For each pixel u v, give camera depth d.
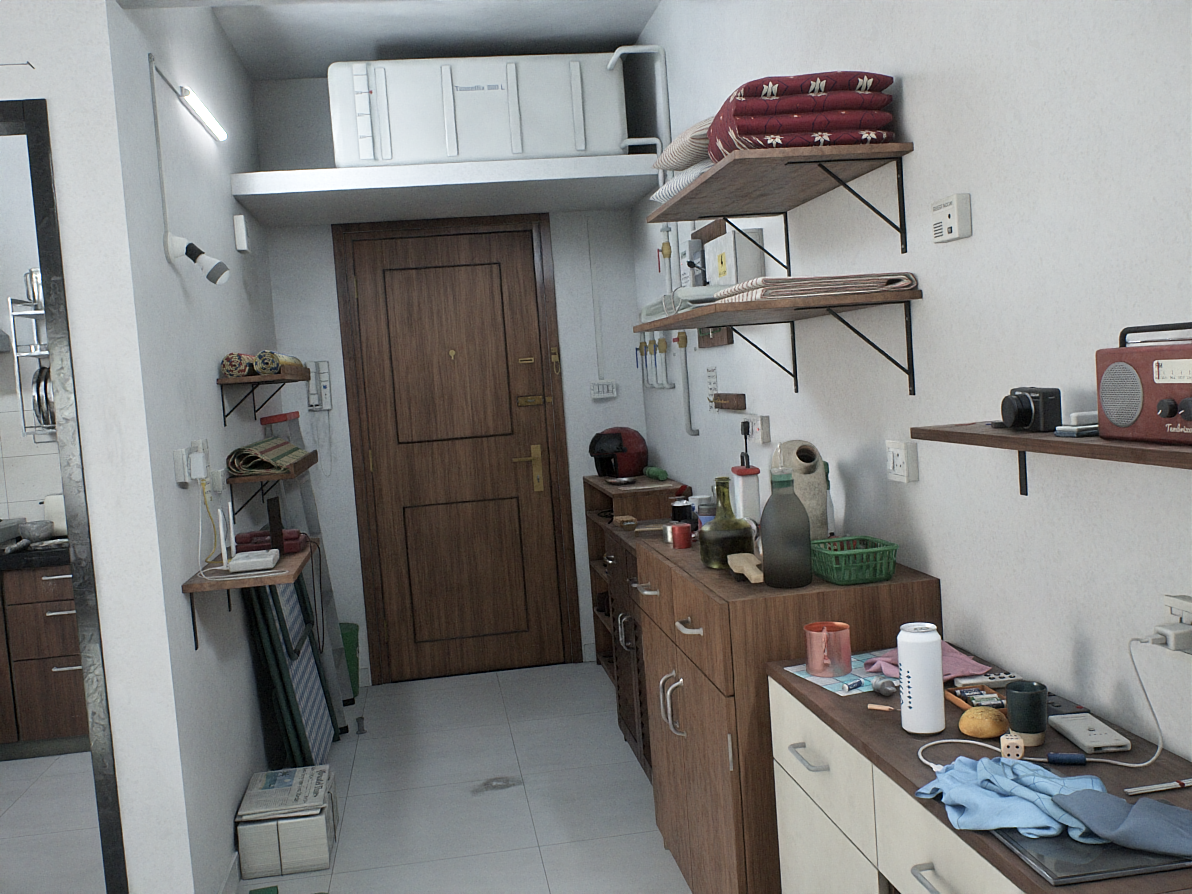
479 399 5.130
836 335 2.736
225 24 4.143
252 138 4.745
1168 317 1.510
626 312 5.202
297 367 3.858
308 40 4.408
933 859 1.476
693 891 2.699
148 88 2.871
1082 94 1.660
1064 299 1.752
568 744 4.101
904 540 2.435
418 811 3.561
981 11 1.927
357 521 5.058
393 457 5.087
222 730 3.128
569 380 5.180
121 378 2.559
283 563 3.016
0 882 3.241
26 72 2.493
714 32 3.566
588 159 4.269
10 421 4.819
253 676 3.694
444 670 5.173
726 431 3.828
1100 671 1.738
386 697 4.903
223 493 3.441
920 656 1.684
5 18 2.481
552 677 5.029
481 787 3.730
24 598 4.326
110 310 2.547
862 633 2.256
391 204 4.562
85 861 3.351
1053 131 1.743
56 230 2.513
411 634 5.142
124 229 2.543
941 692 1.697
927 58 2.140
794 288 2.250
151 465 2.588
